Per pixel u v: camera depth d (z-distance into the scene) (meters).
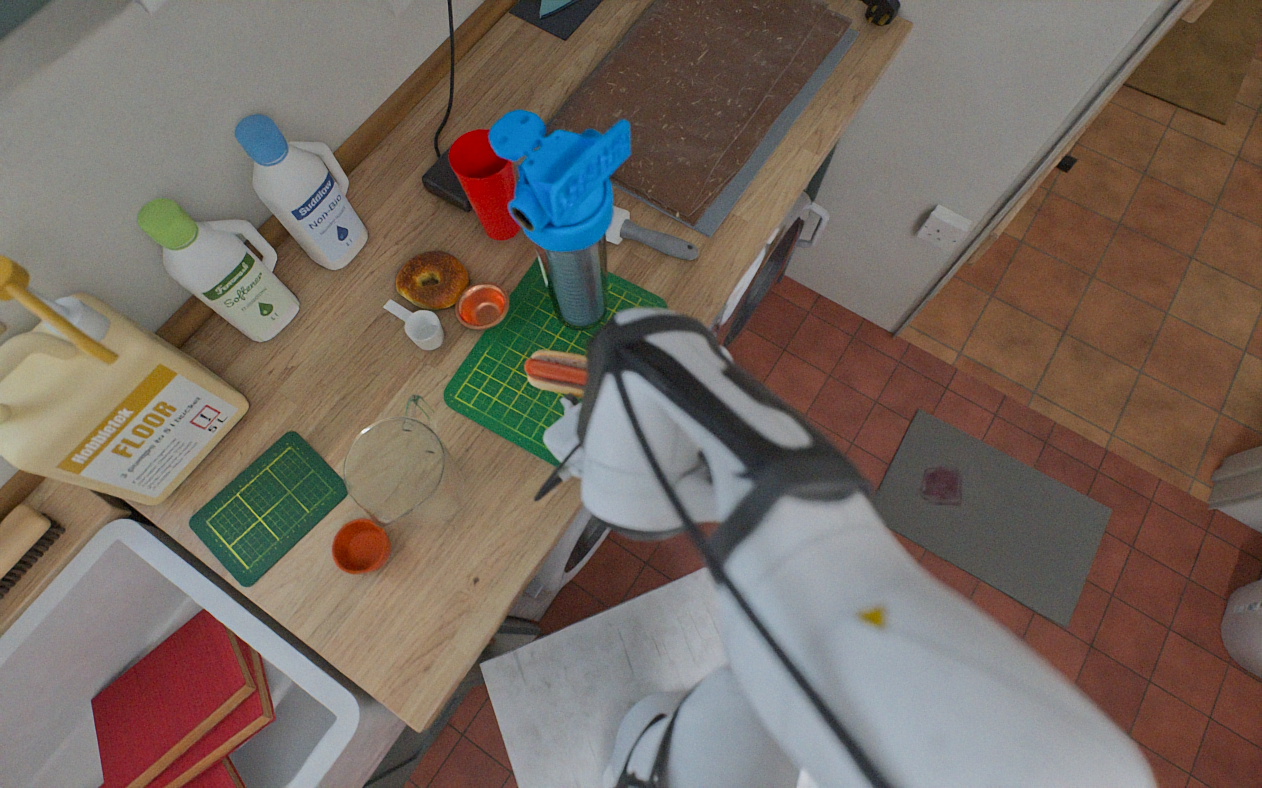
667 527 0.514
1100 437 1.859
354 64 0.993
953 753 0.237
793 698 0.291
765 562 0.326
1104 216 2.100
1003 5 1.078
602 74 1.067
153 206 0.757
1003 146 1.281
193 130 0.837
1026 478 1.814
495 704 0.870
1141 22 0.990
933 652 0.263
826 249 1.833
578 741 0.854
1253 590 1.635
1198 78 2.270
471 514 0.882
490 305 0.984
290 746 1.000
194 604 1.071
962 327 1.977
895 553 0.326
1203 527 1.772
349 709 0.805
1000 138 1.271
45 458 0.699
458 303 0.956
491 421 0.923
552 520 0.878
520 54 1.149
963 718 0.242
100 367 0.714
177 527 0.882
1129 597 1.715
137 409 0.763
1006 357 1.943
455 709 1.544
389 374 0.951
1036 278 2.029
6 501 0.868
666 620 0.902
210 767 0.916
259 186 0.849
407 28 1.043
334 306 0.989
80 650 0.931
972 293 2.015
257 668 0.988
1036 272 2.036
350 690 0.822
